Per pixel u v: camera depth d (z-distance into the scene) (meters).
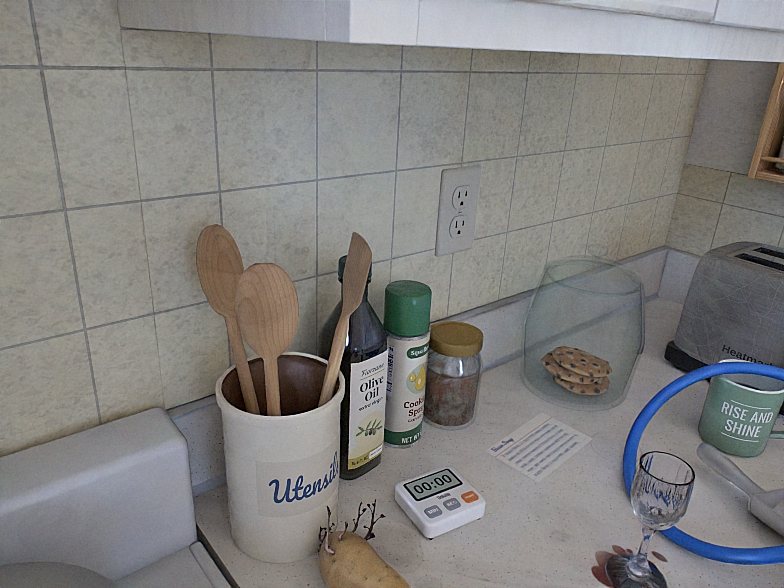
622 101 0.942
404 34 0.271
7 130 0.443
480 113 0.750
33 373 0.512
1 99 0.434
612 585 0.560
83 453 0.512
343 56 0.600
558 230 0.948
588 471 0.710
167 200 0.536
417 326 0.672
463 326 0.775
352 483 0.671
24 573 0.404
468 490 0.636
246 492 0.538
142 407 0.589
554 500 0.662
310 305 0.680
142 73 0.488
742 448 0.742
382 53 0.629
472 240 0.814
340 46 0.595
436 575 0.561
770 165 1.020
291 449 0.515
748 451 0.742
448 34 0.287
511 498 0.661
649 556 0.595
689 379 0.742
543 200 0.896
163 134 0.515
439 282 0.808
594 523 0.633
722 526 0.638
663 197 1.137
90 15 0.452
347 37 0.255
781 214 1.038
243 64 0.539
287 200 0.615
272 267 0.437
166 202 0.536
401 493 0.630
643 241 1.145
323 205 0.645
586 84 0.868
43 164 0.465
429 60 0.671
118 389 0.567
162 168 0.524
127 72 0.481
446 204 0.758
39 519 0.474
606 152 0.961
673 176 1.134
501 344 0.930
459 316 0.849
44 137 0.459
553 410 0.825
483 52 0.719
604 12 0.357
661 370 0.944
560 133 0.868
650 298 1.211
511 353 0.956
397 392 0.702
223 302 0.545
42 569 0.409
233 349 0.557
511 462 0.717
